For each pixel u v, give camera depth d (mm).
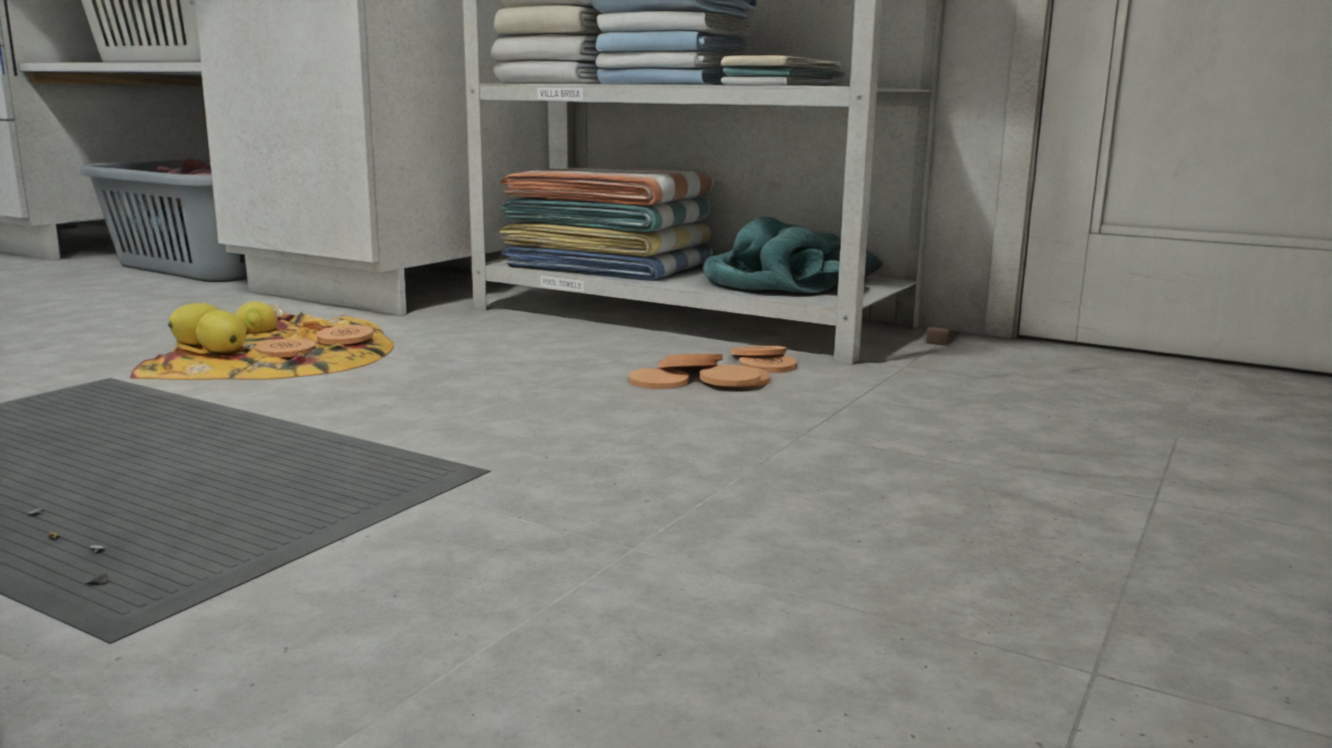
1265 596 997
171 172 2599
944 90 2038
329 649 876
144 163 2836
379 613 938
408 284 2556
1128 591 1003
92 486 1211
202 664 850
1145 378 1785
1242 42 1780
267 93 2155
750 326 2144
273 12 2095
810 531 1131
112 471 1260
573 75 2036
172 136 3067
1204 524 1166
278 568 1024
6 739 749
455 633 905
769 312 1906
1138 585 1016
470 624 921
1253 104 1791
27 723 768
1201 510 1207
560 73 2047
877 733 772
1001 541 1113
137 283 2514
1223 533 1143
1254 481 1303
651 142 2400
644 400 1610
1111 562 1066
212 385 1655
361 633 903
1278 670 867
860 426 1498
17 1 2646
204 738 753
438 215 2248
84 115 2835
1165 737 772
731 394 1650
